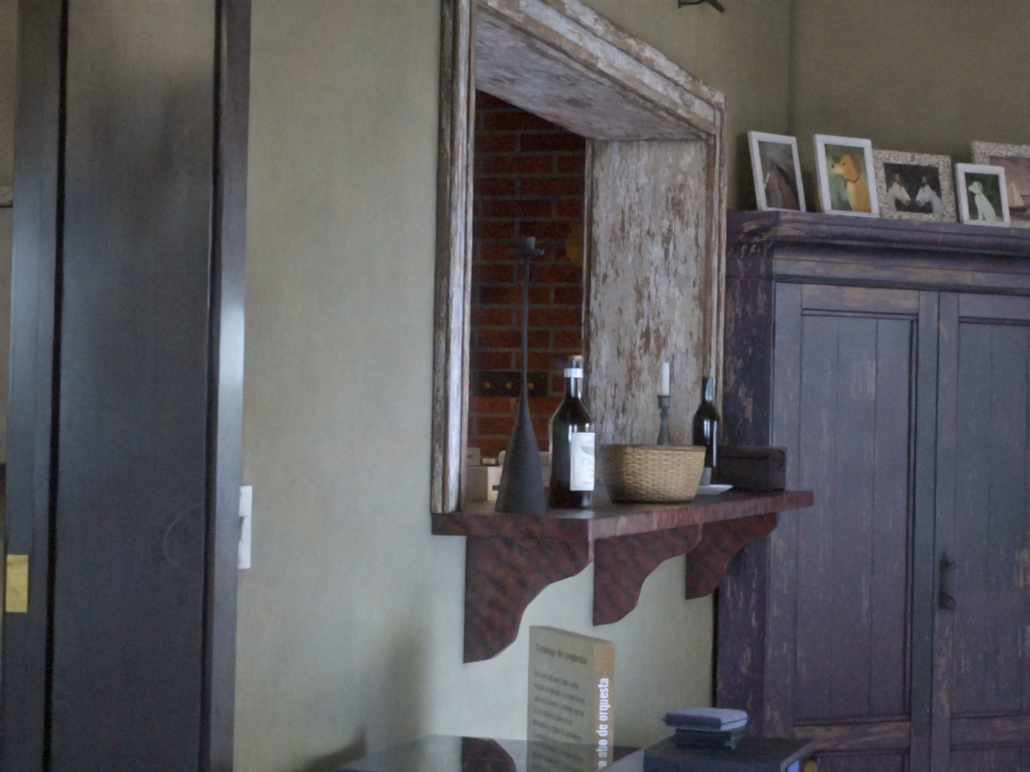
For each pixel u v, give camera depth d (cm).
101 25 340.6
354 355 389.9
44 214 341.2
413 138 415.5
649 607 585.9
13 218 345.3
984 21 733.2
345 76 383.9
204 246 335.2
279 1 357.5
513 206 775.7
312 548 373.8
